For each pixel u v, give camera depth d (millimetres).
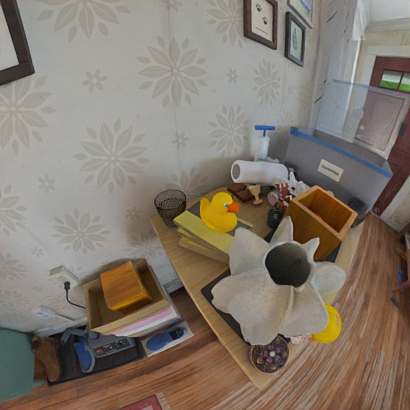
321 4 272
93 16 127
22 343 303
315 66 514
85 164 298
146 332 597
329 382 296
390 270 679
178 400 350
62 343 299
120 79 241
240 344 186
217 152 505
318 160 476
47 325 453
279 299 98
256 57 357
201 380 446
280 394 325
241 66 358
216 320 228
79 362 421
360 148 460
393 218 1028
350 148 509
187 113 373
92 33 148
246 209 481
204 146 464
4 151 156
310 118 713
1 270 223
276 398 313
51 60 137
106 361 471
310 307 89
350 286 727
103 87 232
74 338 498
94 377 378
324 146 433
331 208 296
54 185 270
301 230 279
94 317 368
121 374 431
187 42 253
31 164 212
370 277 715
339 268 95
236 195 531
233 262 214
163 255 654
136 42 205
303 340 130
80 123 245
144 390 378
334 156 410
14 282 266
